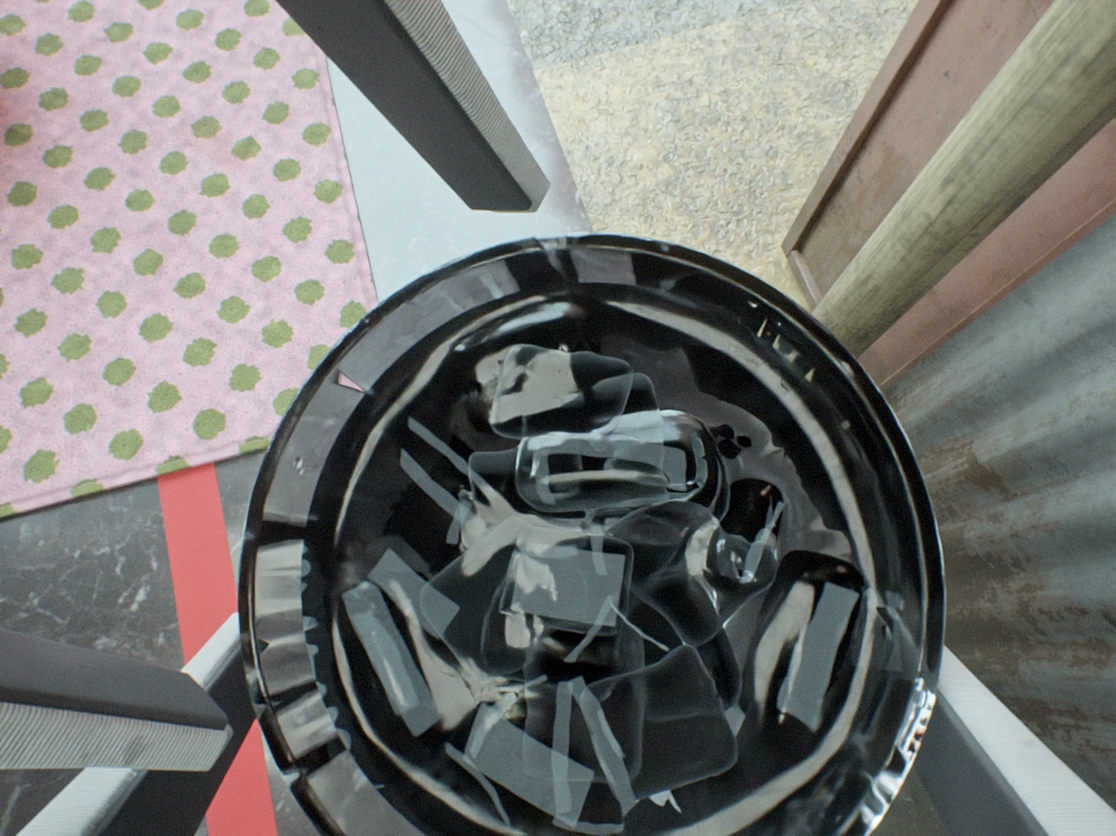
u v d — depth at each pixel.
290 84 0.474
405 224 0.447
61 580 0.377
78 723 0.057
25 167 0.451
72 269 0.430
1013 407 0.690
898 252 0.711
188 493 0.392
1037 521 0.694
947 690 0.079
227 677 0.090
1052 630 0.729
